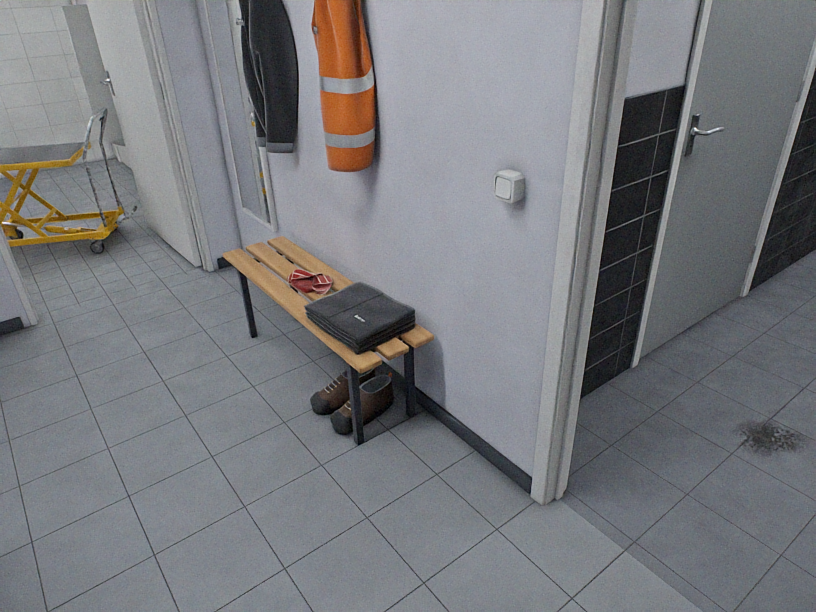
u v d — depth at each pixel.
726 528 1.826
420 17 1.656
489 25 1.463
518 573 1.711
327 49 1.849
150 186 3.787
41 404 2.470
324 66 1.874
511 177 1.514
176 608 1.648
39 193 4.984
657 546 1.777
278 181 2.837
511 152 1.543
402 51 1.768
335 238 2.541
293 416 2.353
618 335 2.382
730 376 2.495
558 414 1.739
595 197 1.424
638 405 2.348
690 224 2.414
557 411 1.729
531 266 1.622
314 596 1.667
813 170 3.026
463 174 1.726
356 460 2.130
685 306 2.703
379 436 2.236
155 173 3.590
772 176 2.746
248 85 2.385
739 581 1.668
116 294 3.323
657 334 2.630
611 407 2.343
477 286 1.847
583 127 1.321
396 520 1.890
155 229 4.072
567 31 1.291
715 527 1.830
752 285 3.123
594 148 1.346
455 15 1.545
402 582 1.697
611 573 1.702
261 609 1.638
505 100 1.501
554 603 1.627
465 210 1.773
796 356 2.606
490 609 1.618
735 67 2.151
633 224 2.118
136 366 2.693
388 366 2.518
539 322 1.670
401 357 2.409
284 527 1.880
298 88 2.370
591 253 1.490
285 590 1.686
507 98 1.494
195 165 3.252
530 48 1.386
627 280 2.251
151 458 2.170
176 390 2.526
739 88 2.229
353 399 2.087
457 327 2.011
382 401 2.323
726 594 1.635
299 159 2.574
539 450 1.837
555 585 1.675
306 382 2.548
